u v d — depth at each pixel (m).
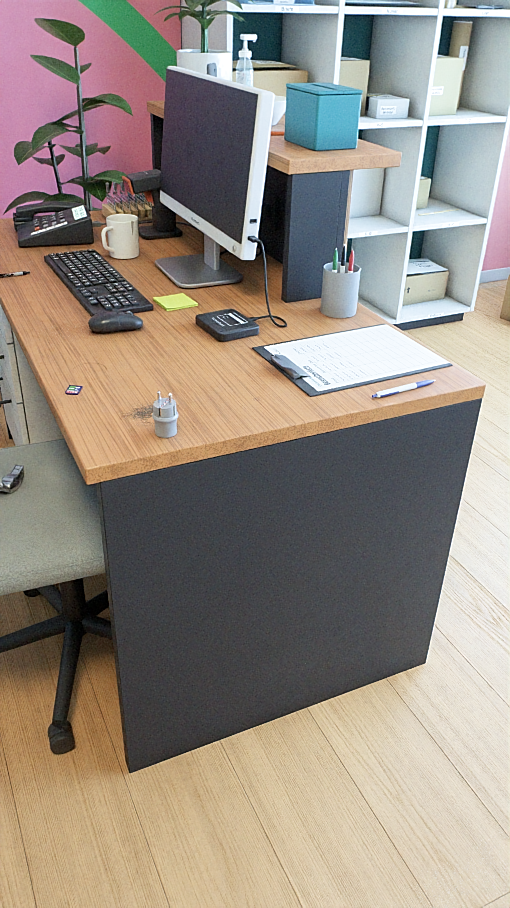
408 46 2.948
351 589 1.505
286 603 1.441
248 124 1.485
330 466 1.307
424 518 1.491
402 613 1.622
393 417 1.314
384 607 1.583
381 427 1.312
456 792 1.483
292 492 1.299
